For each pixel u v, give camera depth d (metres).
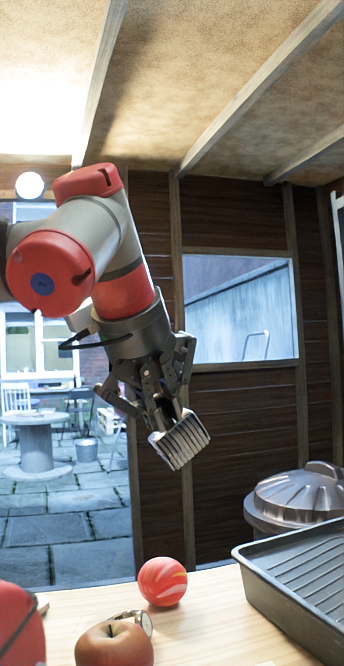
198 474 2.259
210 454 2.287
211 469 2.282
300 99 1.557
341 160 2.178
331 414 2.523
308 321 2.526
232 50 1.248
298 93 1.511
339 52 1.228
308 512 1.178
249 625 0.422
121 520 3.022
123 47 1.219
